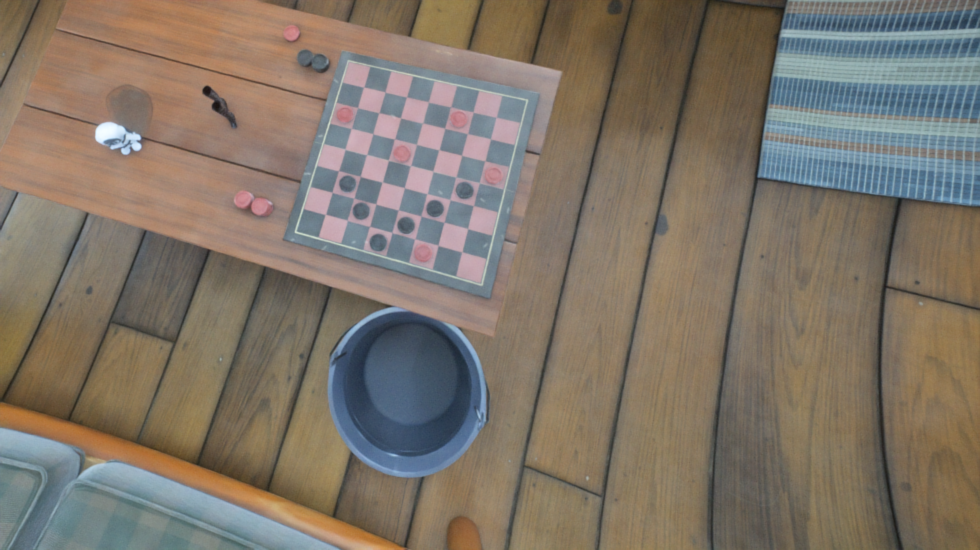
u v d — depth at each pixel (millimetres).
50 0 1615
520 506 1212
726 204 1298
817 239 1264
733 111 1341
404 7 1493
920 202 1265
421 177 913
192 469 1047
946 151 1274
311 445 1283
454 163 912
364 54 977
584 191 1342
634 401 1231
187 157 972
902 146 1283
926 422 1191
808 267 1254
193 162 969
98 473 945
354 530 1000
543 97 925
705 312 1255
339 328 1332
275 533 911
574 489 1209
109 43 1040
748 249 1272
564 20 1435
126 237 1441
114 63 1027
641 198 1319
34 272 1448
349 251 900
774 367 1220
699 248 1284
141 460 1048
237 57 1003
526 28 1442
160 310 1391
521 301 1300
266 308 1362
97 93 1017
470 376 1100
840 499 1174
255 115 975
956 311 1223
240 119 977
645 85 1375
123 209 964
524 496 1215
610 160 1346
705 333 1246
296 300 1358
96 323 1401
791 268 1256
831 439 1191
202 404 1330
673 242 1292
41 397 1378
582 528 1194
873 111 1303
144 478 960
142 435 1330
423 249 881
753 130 1327
